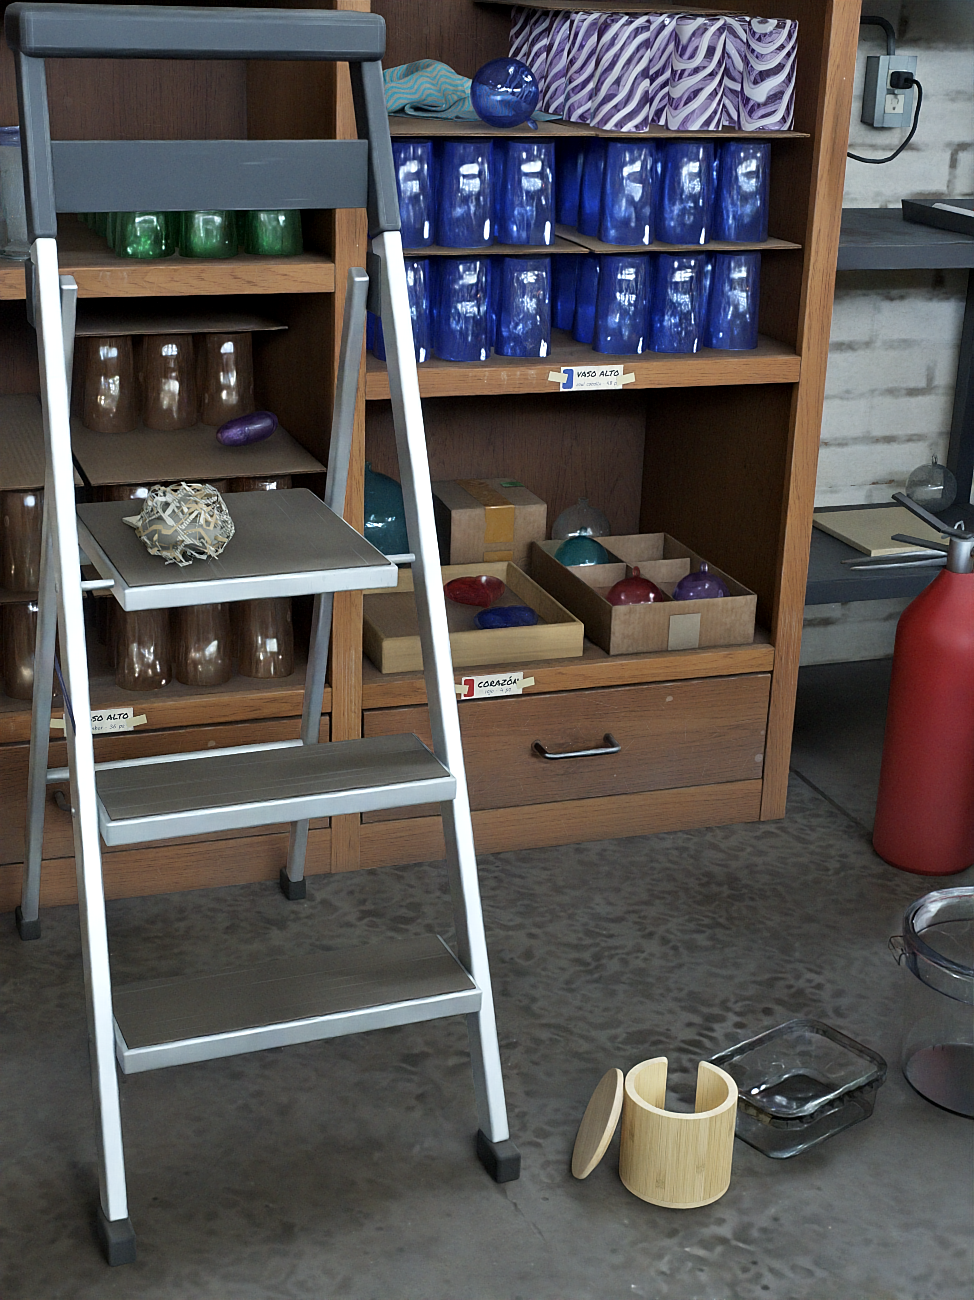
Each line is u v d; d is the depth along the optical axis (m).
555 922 2.588
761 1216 1.997
